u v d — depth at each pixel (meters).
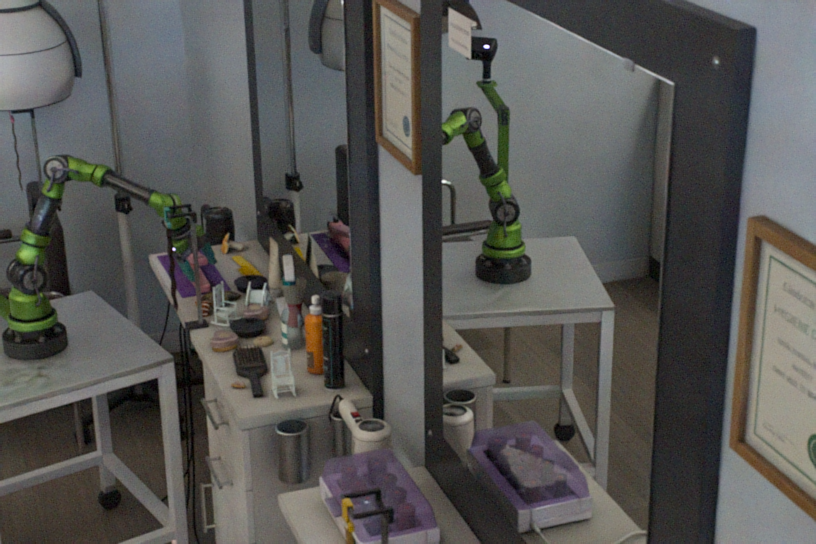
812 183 1.740
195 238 3.818
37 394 3.810
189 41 5.172
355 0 3.204
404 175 3.151
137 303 5.116
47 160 3.888
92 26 5.168
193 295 4.097
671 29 1.939
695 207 1.945
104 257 5.498
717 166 1.879
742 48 1.804
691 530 2.094
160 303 5.642
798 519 1.880
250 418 3.443
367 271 3.423
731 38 1.807
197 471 4.893
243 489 3.534
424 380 3.139
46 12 4.621
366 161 3.302
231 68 4.602
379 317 3.458
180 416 5.054
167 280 4.205
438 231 2.914
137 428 5.172
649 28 1.993
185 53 5.276
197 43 5.045
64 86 4.641
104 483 4.636
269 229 4.315
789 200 1.789
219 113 4.877
